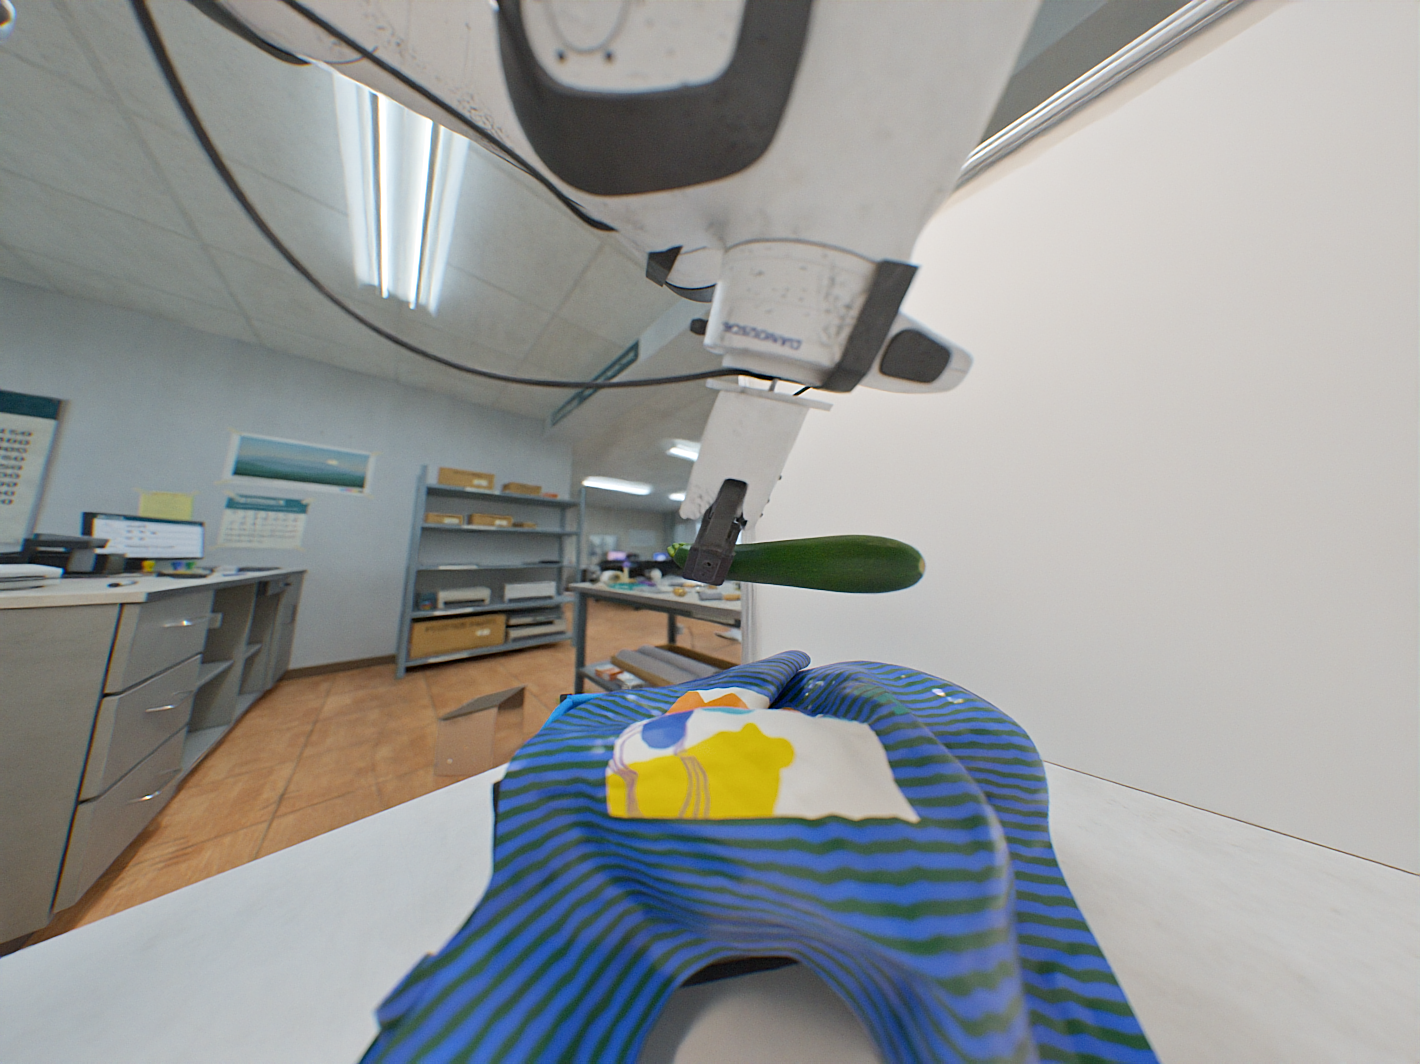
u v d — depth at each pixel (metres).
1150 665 0.296
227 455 1.955
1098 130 0.352
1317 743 0.242
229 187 0.124
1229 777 0.265
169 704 0.864
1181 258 0.306
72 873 0.643
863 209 0.120
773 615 0.577
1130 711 0.301
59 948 0.175
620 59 0.101
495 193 1.210
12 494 1.536
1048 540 0.349
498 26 0.109
